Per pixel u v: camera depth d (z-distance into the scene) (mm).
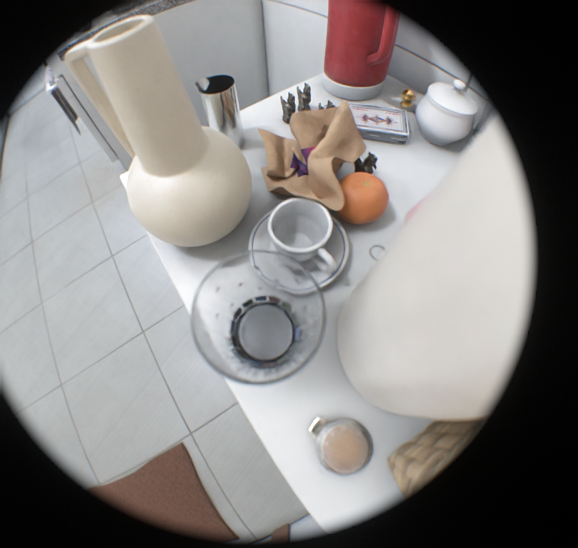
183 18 536
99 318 1091
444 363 92
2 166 1800
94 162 1584
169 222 240
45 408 930
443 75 357
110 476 800
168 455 821
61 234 1341
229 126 342
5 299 1198
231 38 639
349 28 312
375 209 264
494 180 64
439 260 89
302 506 713
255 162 368
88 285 1173
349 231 300
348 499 185
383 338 139
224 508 733
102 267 1208
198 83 320
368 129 348
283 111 391
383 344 140
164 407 903
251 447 816
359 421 214
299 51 612
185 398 911
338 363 239
